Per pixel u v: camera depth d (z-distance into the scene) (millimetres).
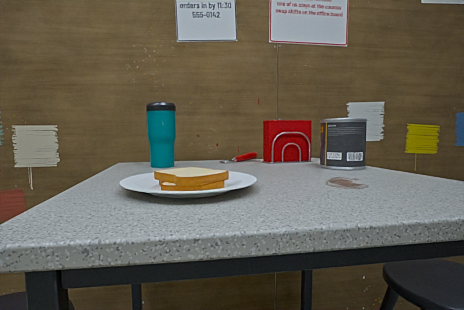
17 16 869
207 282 1015
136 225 272
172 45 931
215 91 961
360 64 1013
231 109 972
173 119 746
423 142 1069
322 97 1007
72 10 886
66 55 895
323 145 684
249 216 297
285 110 995
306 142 836
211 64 952
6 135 894
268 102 985
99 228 264
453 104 1071
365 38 1007
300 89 995
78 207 343
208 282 1015
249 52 963
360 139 641
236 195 400
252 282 1035
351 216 290
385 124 1045
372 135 1042
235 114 975
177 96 947
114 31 906
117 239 237
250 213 308
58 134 913
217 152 979
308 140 830
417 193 393
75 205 353
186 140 963
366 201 352
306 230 257
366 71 1018
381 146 1050
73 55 898
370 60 1017
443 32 1041
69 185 930
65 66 898
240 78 967
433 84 1054
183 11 925
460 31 1049
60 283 275
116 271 279
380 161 1055
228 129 977
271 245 253
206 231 253
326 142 672
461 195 376
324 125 677
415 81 1045
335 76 1006
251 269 297
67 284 274
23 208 919
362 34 1005
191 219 289
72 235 246
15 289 938
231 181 477
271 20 962
